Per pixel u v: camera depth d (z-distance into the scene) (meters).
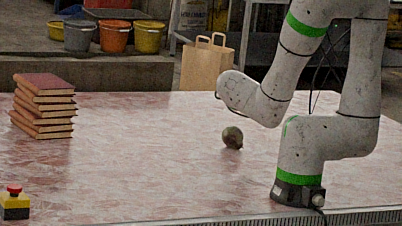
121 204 2.923
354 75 3.093
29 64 3.979
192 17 9.411
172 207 2.946
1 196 2.725
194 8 9.405
